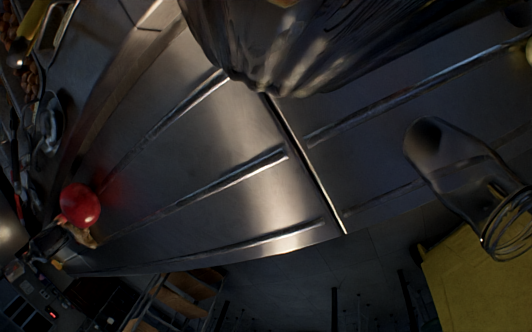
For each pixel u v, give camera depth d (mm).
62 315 2017
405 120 177
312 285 1670
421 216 1131
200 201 283
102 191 341
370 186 218
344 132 198
